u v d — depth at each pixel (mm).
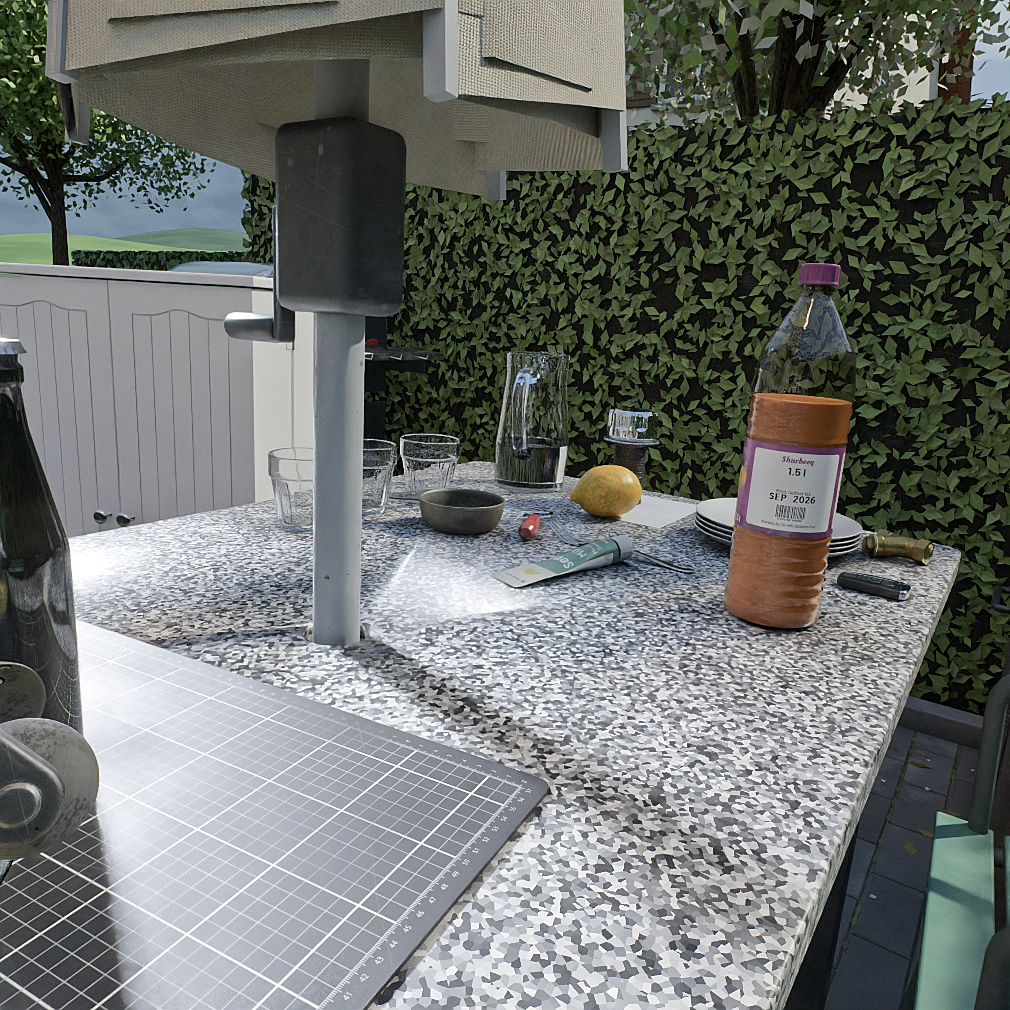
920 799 1790
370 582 771
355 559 624
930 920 775
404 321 3000
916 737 2077
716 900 369
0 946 315
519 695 558
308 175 540
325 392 585
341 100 537
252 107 679
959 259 1981
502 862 386
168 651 587
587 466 2675
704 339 2358
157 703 511
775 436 677
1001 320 1956
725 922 356
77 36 394
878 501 2182
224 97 656
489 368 2824
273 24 385
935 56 5221
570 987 316
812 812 442
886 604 802
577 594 774
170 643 607
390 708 529
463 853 386
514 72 430
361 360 591
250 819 402
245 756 457
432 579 791
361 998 301
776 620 705
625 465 1159
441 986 312
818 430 664
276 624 656
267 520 969
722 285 2311
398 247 571
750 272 2273
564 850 397
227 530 916
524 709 539
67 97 549
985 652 2088
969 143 1934
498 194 714
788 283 2219
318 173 535
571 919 352
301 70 688
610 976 322
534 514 1013
